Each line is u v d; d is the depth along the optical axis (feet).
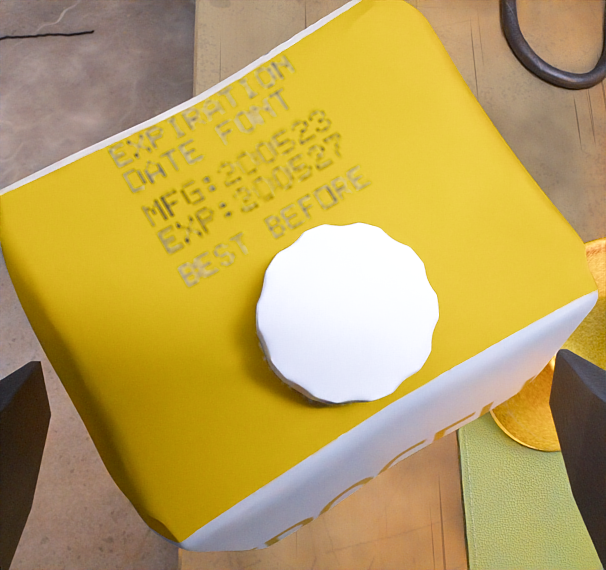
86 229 0.351
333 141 0.360
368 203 0.353
